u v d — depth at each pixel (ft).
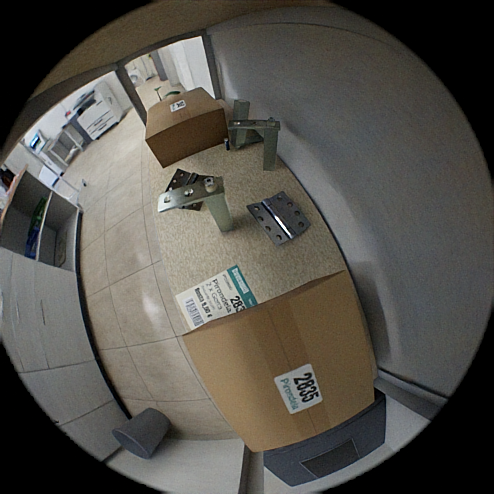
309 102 0.654
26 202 1.469
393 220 0.537
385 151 0.413
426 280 0.374
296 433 0.364
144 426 1.253
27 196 1.409
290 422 0.399
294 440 0.343
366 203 0.693
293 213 1.147
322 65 0.360
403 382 0.392
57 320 1.573
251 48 0.599
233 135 1.267
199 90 1.279
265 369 0.511
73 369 1.284
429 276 0.354
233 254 1.129
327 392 0.437
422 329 0.374
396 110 0.235
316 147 0.876
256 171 1.314
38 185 1.609
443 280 0.267
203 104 1.113
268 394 0.471
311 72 0.454
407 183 0.376
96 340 2.540
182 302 1.057
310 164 1.048
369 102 0.325
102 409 1.187
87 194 4.020
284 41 0.363
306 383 0.470
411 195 0.378
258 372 0.509
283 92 0.780
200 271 1.113
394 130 0.306
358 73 0.251
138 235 3.226
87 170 4.600
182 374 2.336
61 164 4.939
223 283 1.076
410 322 0.479
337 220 1.042
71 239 3.089
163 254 1.169
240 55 0.770
